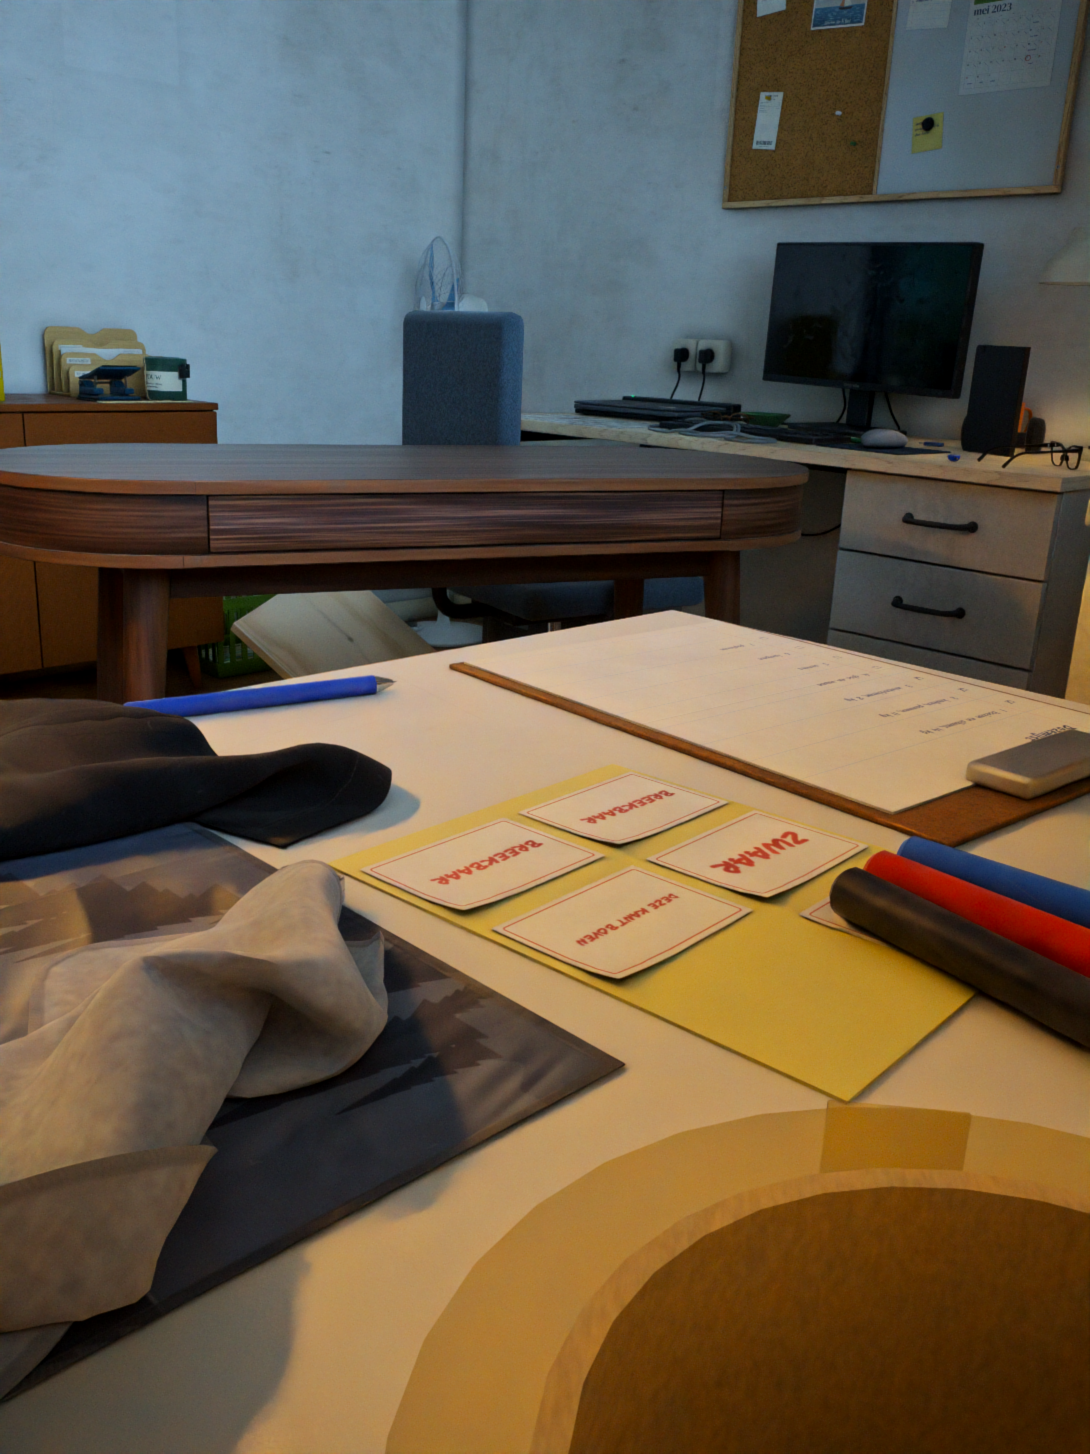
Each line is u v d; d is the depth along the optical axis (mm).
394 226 3839
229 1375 223
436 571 1635
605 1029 340
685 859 450
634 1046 333
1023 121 2718
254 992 317
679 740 581
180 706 588
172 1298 238
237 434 3636
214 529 1431
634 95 3448
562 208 3704
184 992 299
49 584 2942
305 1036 318
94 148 3162
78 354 3142
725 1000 356
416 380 2531
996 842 483
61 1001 337
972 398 2574
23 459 1533
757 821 489
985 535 2252
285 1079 301
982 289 2860
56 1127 259
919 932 375
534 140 3734
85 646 3042
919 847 427
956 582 2308
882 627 2434
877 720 622
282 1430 212
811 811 507
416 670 693
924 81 2856
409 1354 229
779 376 3116
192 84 3297
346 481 1472
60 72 3062
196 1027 285
